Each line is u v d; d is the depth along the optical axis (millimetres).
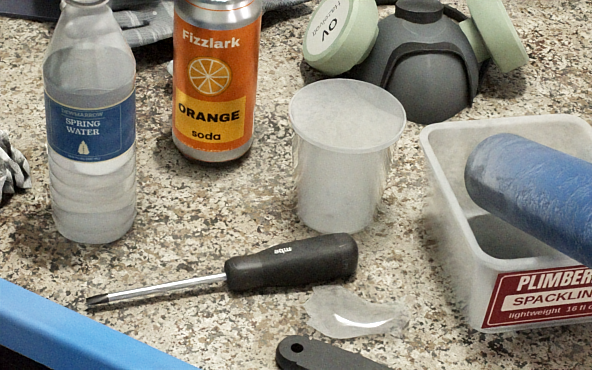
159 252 930
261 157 1025
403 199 997
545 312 878
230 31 921
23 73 1090
